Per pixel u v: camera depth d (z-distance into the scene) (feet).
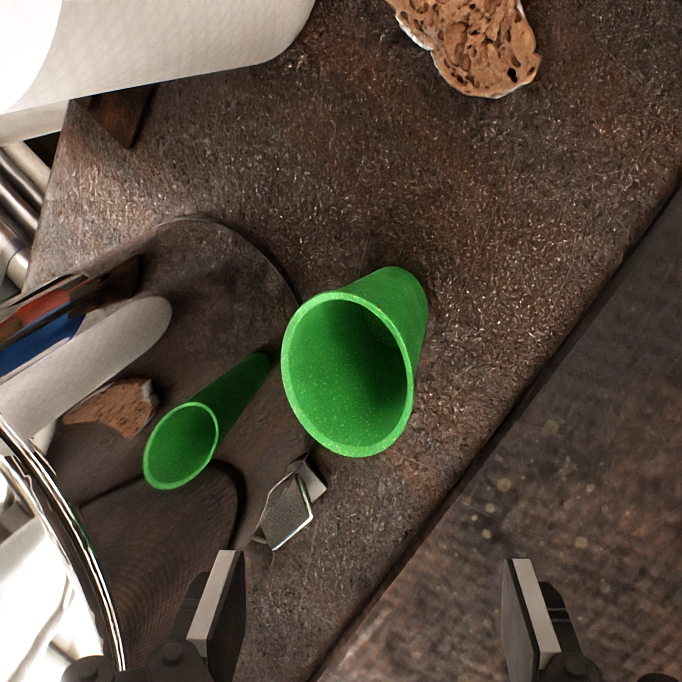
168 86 1.586
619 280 1.259
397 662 1.773
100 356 1.115
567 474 1.415
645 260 1.224
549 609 0.556
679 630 1.417
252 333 1.419
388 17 1.334
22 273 3.344
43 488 0.925
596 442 1.368
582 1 1.186
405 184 1.425
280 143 1.514
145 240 1.501
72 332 1.126
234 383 1.318
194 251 1.475
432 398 1.556
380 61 1.367
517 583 0.563
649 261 1.221
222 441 1.250
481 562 1.570
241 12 1.130
